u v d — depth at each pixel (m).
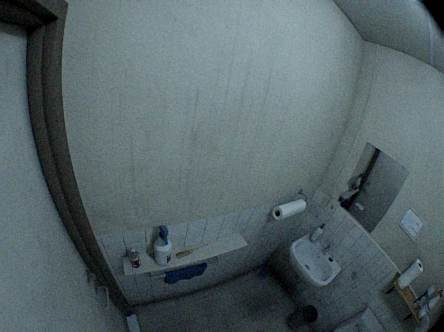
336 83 0.737
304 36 0.520
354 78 0.774
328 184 1.226
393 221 0.644
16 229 0.218
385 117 0.669
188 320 1.317
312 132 0.875
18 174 0.254
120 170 0.598
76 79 0.385
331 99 0.791
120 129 0.521
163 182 0.694
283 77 0.613
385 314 0.437
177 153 0.645
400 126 0.564
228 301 1.526
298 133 0.830
